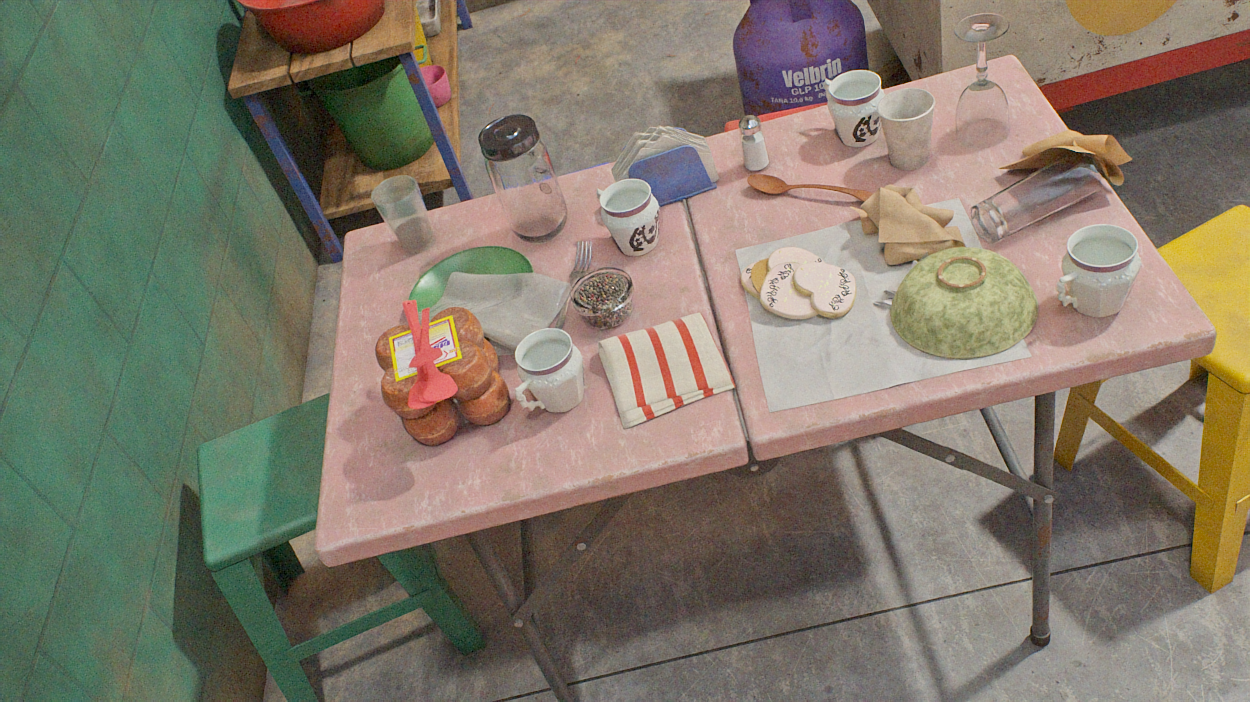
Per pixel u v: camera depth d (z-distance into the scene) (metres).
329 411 1.585
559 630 2.109
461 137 3.362
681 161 1.690
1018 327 1.385
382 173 3.059
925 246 1.504
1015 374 1.361
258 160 2.836
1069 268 1.363
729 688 1.954
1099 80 2.411
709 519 2.206
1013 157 1.632
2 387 1.626
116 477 1.848
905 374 1.394
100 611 1.720
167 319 2.152
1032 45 2.336
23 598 1.559
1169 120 2.712
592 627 2.097
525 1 3.862
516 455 1.447
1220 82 2.764
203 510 1.891
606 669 2.031
